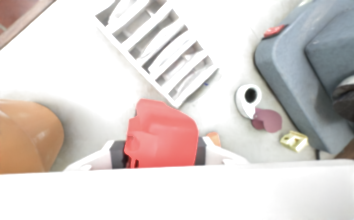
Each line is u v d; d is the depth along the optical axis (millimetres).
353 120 181
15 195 53
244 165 66
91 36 187
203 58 194
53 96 188
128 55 171
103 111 204
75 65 188
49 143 143
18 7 793
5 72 174
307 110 227
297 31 200
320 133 242
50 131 153
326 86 217
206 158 100
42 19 173
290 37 200
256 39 236
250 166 65
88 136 205
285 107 254
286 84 214
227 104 244
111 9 175
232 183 55
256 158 276
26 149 97
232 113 249
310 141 273
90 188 55
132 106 212
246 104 228
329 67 194
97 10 160
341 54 174
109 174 62
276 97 263
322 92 228
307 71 215
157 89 197
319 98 229
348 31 169
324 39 186
